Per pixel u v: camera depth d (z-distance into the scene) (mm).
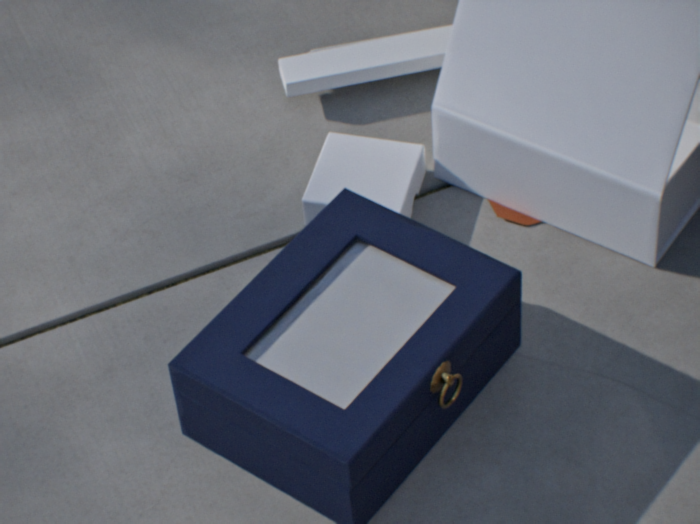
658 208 1517
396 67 1725
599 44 1506
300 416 1378
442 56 1726
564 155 1545
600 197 1550
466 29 1568
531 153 1565
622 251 1579
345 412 1377
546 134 1549
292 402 1388
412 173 1627
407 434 1407
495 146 1586
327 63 1728
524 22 1537
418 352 1410
